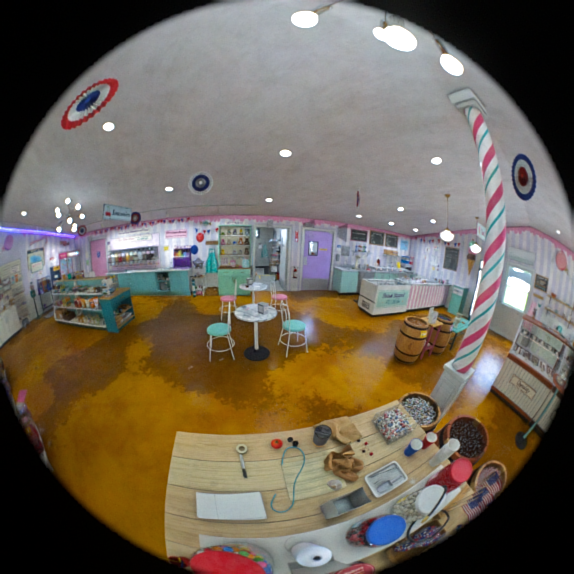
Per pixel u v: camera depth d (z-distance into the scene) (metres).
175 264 5.264
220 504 0.325
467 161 1.182
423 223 4.620
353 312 4.634
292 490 0.453
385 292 4.154
